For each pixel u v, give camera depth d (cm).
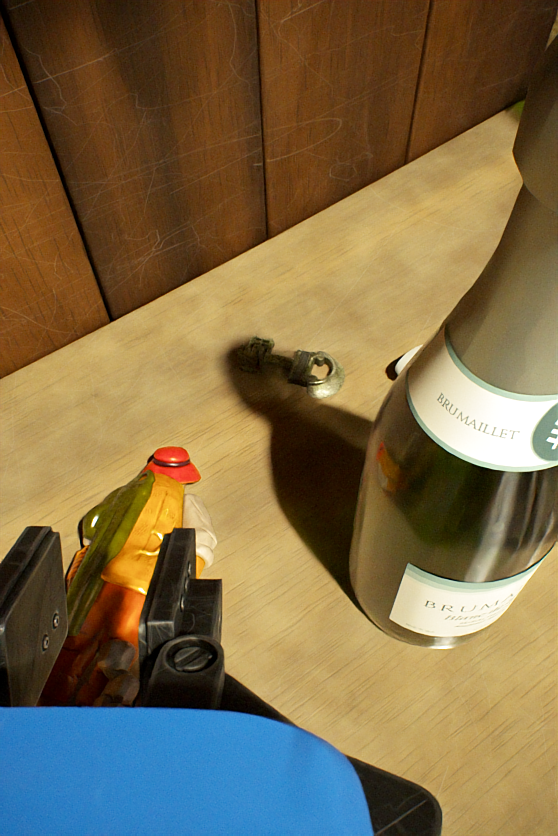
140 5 38.4
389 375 48.8
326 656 39.1
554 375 21.6
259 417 47.4
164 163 45.9
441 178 58.8
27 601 15.1
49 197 42.9
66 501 44.6
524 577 31.3
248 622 40.2
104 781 8.7
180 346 50.8
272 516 43.5
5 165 40.0
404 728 37.1
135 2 38.1
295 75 47.5
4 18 35.9
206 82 43.7
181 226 50.4
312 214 58.1
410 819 11.0
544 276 19.2
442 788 35.7
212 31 41.7
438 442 24.7
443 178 58.8
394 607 35.4
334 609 40.4
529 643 39.1
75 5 36.5
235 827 8.2
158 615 13.8
